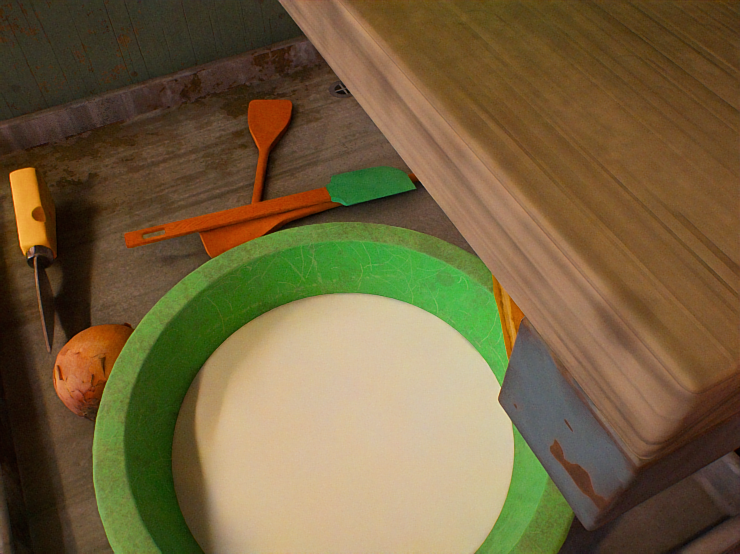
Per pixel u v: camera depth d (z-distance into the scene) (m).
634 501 0.097
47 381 0.542
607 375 0.078
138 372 0.427
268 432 0.447
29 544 0.456
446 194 0.101
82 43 0.701
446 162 0.097
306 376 0.473
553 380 0.091
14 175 0.612
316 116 0.744
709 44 0.102
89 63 0.720
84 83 0.733
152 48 0.740
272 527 0.409
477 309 0.476
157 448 0.426
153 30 0.726
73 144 0.720
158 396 0.440
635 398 0.075
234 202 0.664
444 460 0.434
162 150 0.713
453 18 0.107
